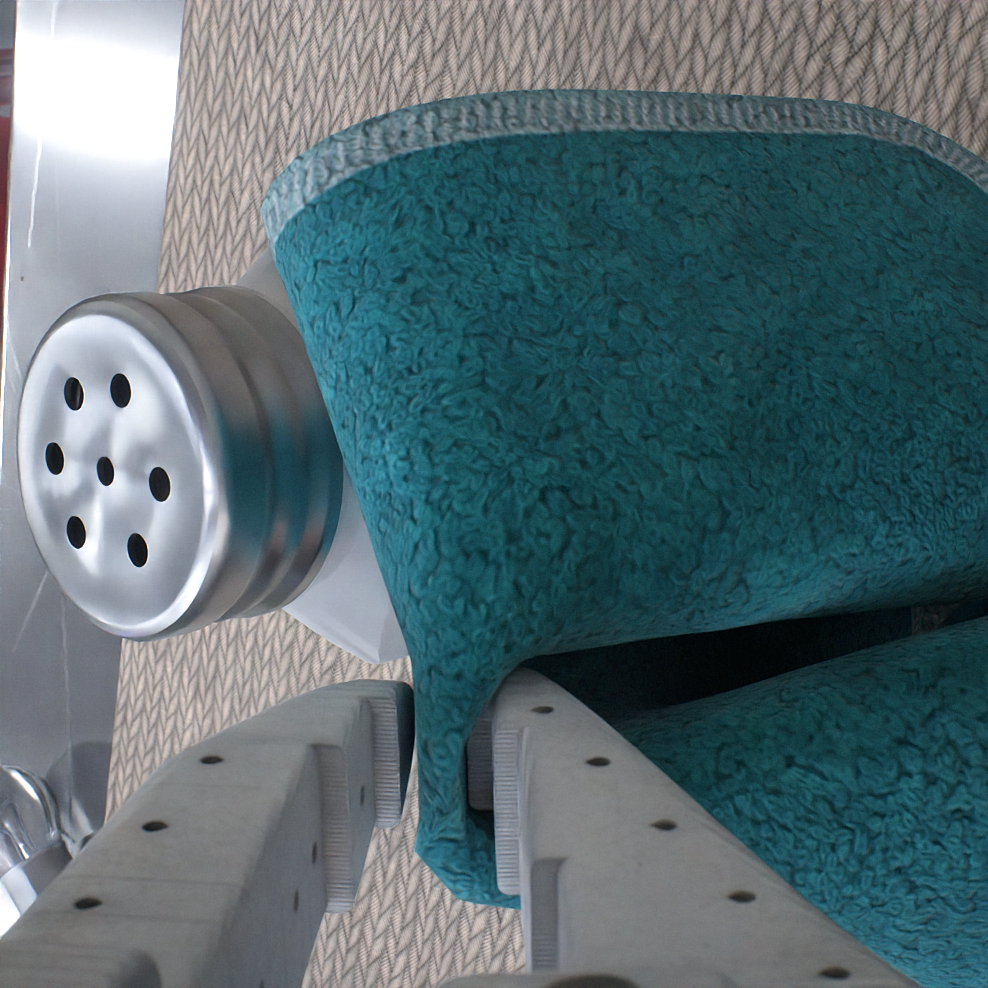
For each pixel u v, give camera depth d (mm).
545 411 138
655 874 105
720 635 186
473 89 278
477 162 150
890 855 142
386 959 315
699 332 147
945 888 144
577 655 163
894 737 143
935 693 145
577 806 114
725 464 142
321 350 147
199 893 104
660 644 175
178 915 102
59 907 103
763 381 147
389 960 314
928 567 152
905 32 225
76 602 201
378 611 213
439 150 150
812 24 234
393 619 216
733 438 143
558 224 149
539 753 122
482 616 130
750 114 168
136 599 192
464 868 135
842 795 141
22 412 204
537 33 267
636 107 161
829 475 146
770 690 147
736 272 153
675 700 174
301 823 120
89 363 194
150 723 357
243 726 128
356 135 151
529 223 148
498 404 138
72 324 195
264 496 185
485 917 296
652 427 141
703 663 182
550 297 144
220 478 182
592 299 145
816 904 142
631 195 154
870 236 163
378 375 141
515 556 132
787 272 156
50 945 81
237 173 320
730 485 142
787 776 141
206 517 182
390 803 137
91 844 111
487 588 131
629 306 146
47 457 202
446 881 136
